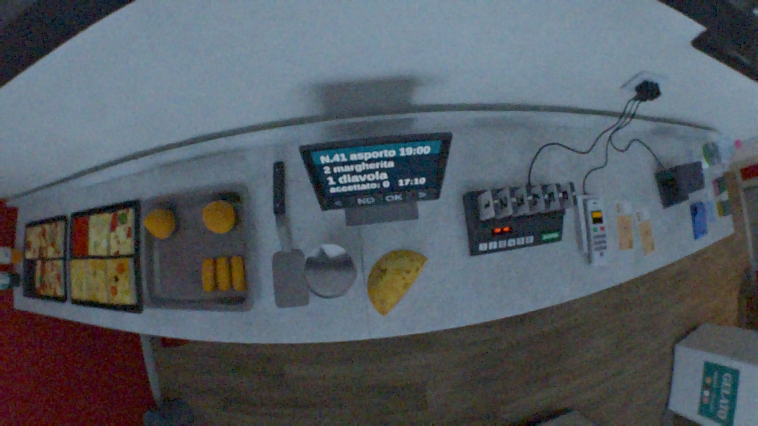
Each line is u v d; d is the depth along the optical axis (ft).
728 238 5.206
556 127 2.028
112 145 1.416
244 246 1.622
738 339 2.987
